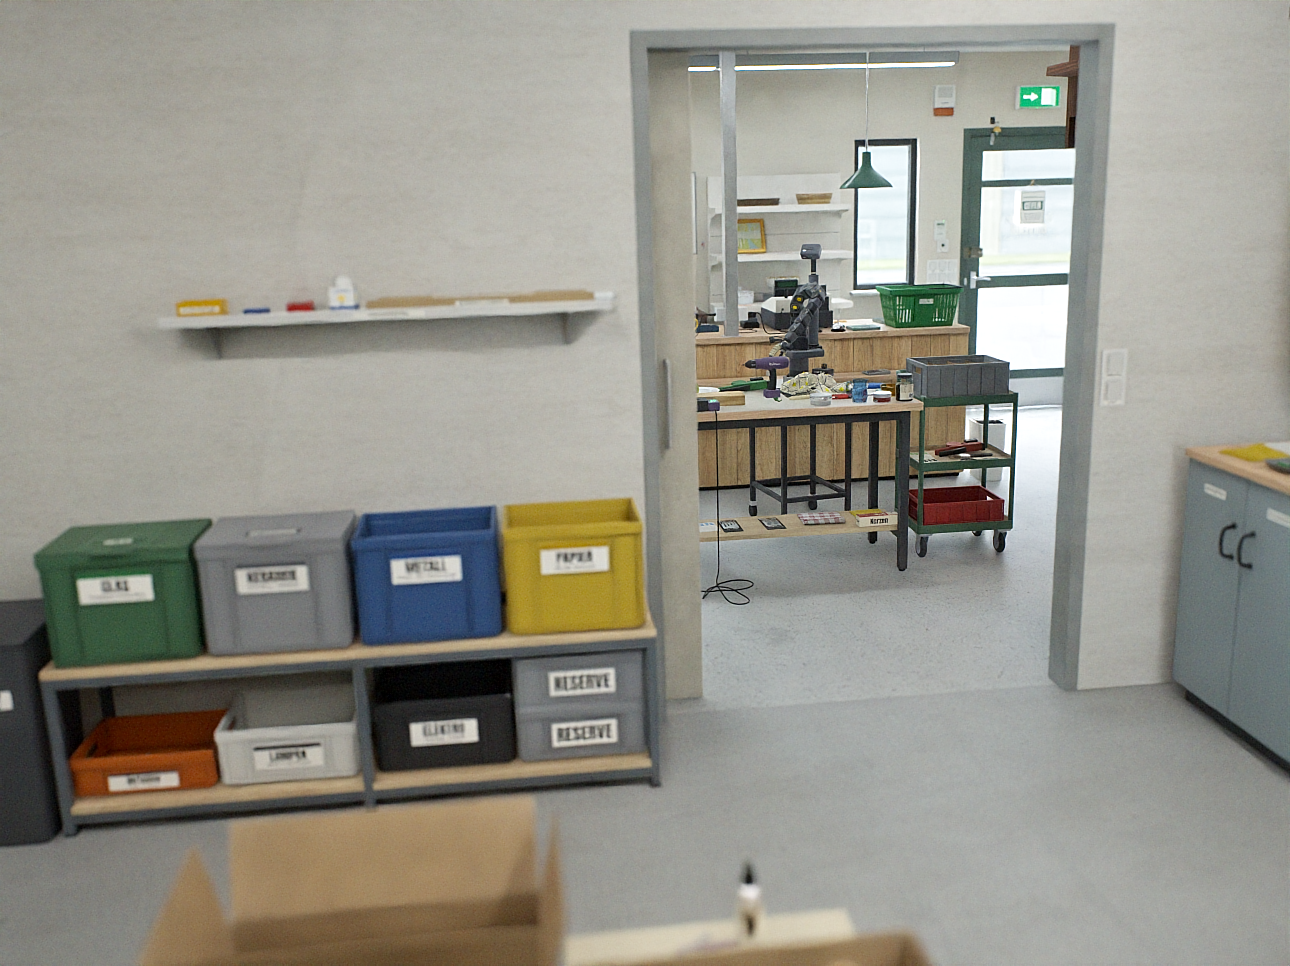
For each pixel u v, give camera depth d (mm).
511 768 3486
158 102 3347
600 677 3478
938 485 7036
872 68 8658
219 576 3261
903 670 4338
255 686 3772
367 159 3448
